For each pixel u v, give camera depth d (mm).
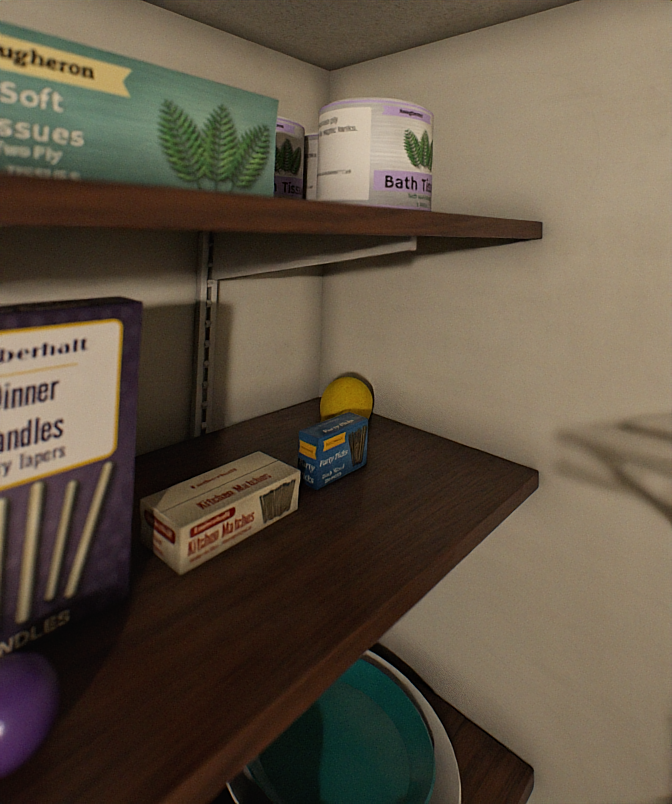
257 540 393
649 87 476
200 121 330
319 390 756
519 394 546
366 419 527
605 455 485
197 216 225
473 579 571
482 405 575
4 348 277
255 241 538
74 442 303
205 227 228
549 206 535
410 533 408
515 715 531
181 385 586
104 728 242
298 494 463
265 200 254
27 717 217
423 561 373
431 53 649
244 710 253
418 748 509
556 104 535
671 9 467
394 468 520
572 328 512
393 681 574
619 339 482
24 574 284
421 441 590
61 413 298
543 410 528
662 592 448
